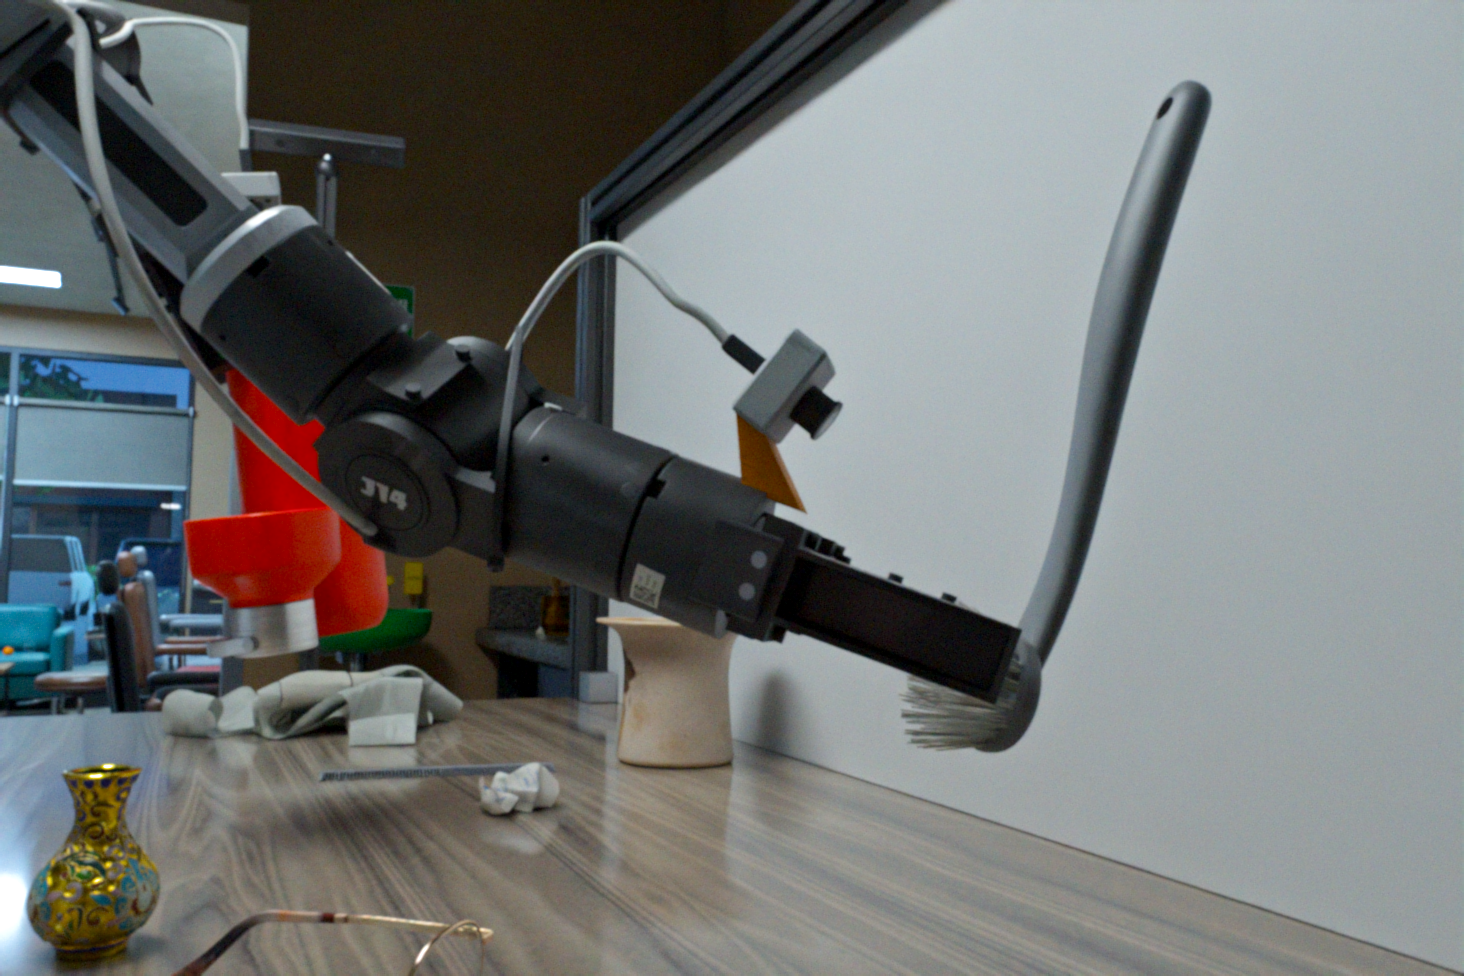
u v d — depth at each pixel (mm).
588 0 3028
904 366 915
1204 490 644
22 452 8681
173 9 2721
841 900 600
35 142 423
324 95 2748
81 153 404
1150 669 673
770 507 431
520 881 627
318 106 2741
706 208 1280
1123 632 693
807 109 1078
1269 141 616
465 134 2878
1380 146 559
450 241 2849
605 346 1528
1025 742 768
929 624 383
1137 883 645
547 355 2933
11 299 8542
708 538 400
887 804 849
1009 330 800
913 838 742
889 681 916
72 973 484
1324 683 573
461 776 938
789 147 1108
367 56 2793
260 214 418
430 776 931
